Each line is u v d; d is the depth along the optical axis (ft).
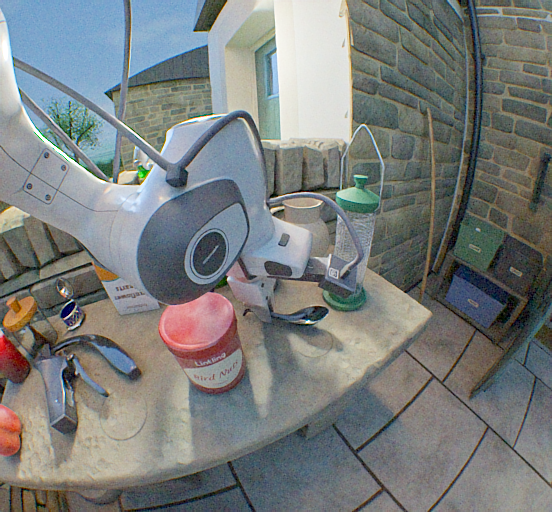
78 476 0.399
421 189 3.355
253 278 0.858
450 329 3.777
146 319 1.359
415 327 1.176
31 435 0.445
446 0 1.418
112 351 0.994
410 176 2.975
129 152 10.311
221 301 0.933
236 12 3.024
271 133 5.220
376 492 1.593
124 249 0.407
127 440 0.647
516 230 3.012
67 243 1.298
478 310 3.512
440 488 1.296
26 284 1.154
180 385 0.954
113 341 1.059
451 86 2.620
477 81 2.429
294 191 2.207
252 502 1.668
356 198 1.038
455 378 2.783
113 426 0.690
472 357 3.024
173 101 10.101
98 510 1.024
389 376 3.190
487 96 2.529
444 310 4.291
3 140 0.177
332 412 2.033
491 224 3.652
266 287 1.019
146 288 0.425
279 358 1.105
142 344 1.169
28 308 0.864
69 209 0.450
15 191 0.274
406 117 2.372
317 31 1.789
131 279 0.439
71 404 0.682
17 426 0.394
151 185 0.440
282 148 1.865
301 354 1.119
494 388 2.275
